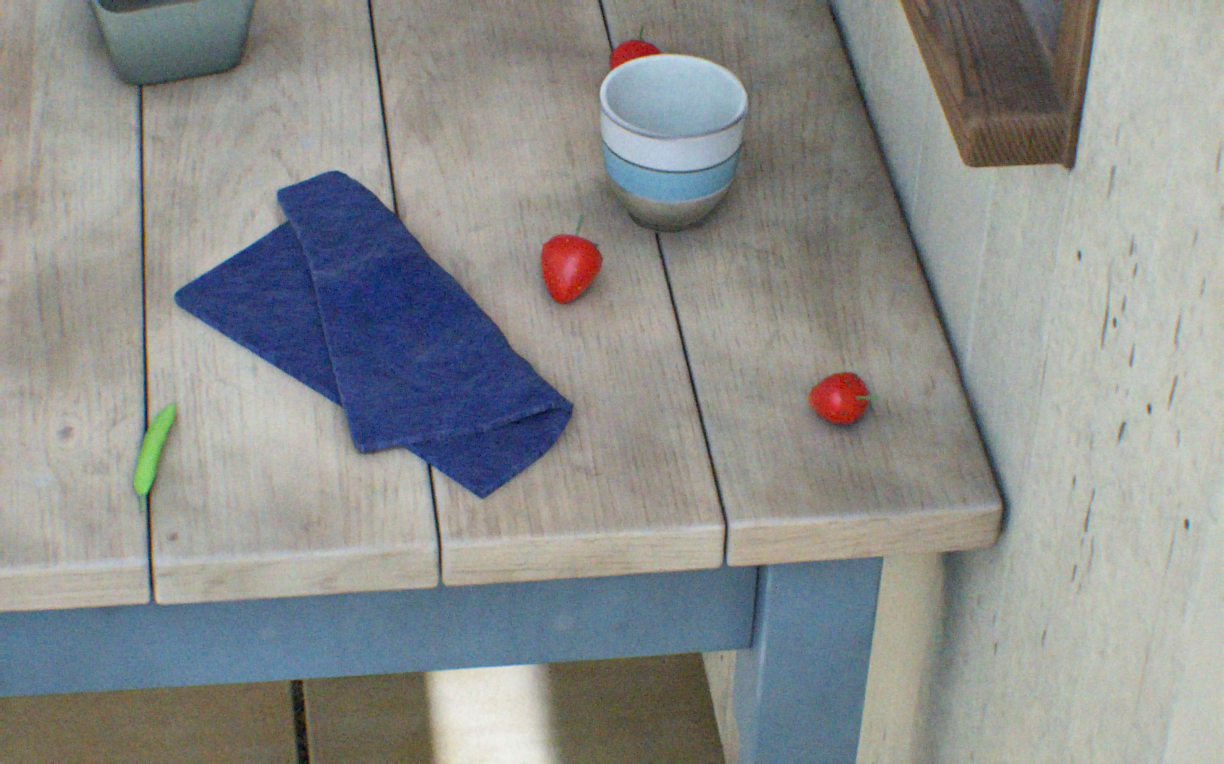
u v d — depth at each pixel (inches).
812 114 66.56
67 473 56.37
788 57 68.30
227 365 59.04
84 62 67.15
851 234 63.17
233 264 61.29
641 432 57.97
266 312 60.11
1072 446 52.54
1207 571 45.34
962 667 61.64
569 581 59.90
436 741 94.46
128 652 59.49
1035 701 55.94
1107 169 49.42
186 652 59.71
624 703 96.10
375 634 60.10
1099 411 50.75
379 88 66.95
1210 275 44.43
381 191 63.70
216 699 95.45
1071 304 52.09
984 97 51.24
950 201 60.44
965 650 61.30
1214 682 45.23
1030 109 51.02
